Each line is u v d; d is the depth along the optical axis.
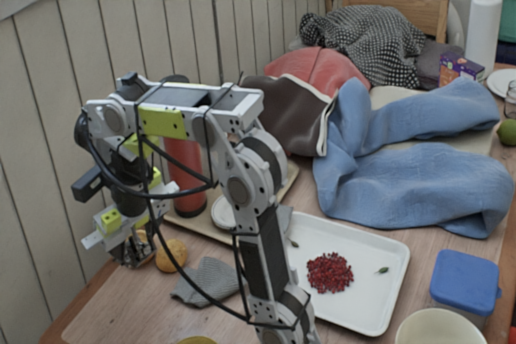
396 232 1.282
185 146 1.288
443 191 1.239
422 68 1.735
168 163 1.325
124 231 0.995
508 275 1.160
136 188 0.951
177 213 1.386
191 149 1.301
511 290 1.130
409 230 1.283
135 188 0.950
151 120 0.816
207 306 1.170
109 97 0.855
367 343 1.066
